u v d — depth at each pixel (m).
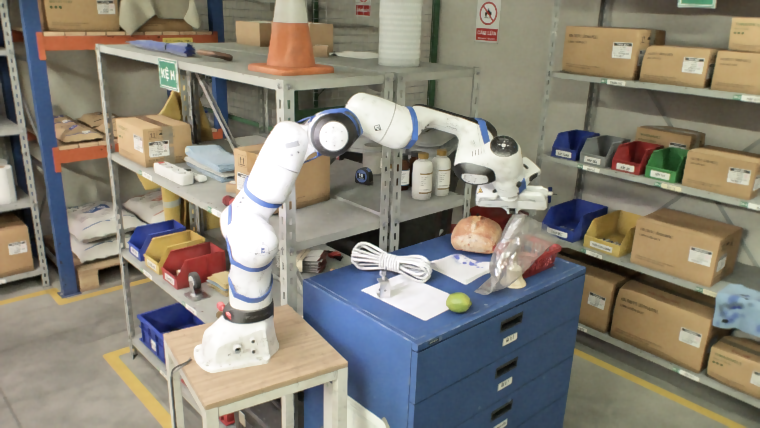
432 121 1.644
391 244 2.209
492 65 4.269
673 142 3.230
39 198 4.453
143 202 4.489
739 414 2.989
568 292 2.040
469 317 1.718
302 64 1.938
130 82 4.665
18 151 4.208
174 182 2.507
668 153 3.216
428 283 1.920
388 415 1.721
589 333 3.494
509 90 4.204
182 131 2.775
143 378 3.118
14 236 3.873
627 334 3.344
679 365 3.158
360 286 1.885
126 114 4.707
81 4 3.585
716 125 3.274
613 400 3.065
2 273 3.881
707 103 3.286
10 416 2.808
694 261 2.999
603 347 3.544
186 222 3.351
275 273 2.889
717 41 3.193
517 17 4.048
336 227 2.066
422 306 1.770
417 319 1.698
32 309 3.760
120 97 4.645
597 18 3.646
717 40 3.192
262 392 1.529
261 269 1.549
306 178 2.235
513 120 4.227
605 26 3.591
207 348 1.607
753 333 2.833
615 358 3.436
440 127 1.680
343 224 2.096
